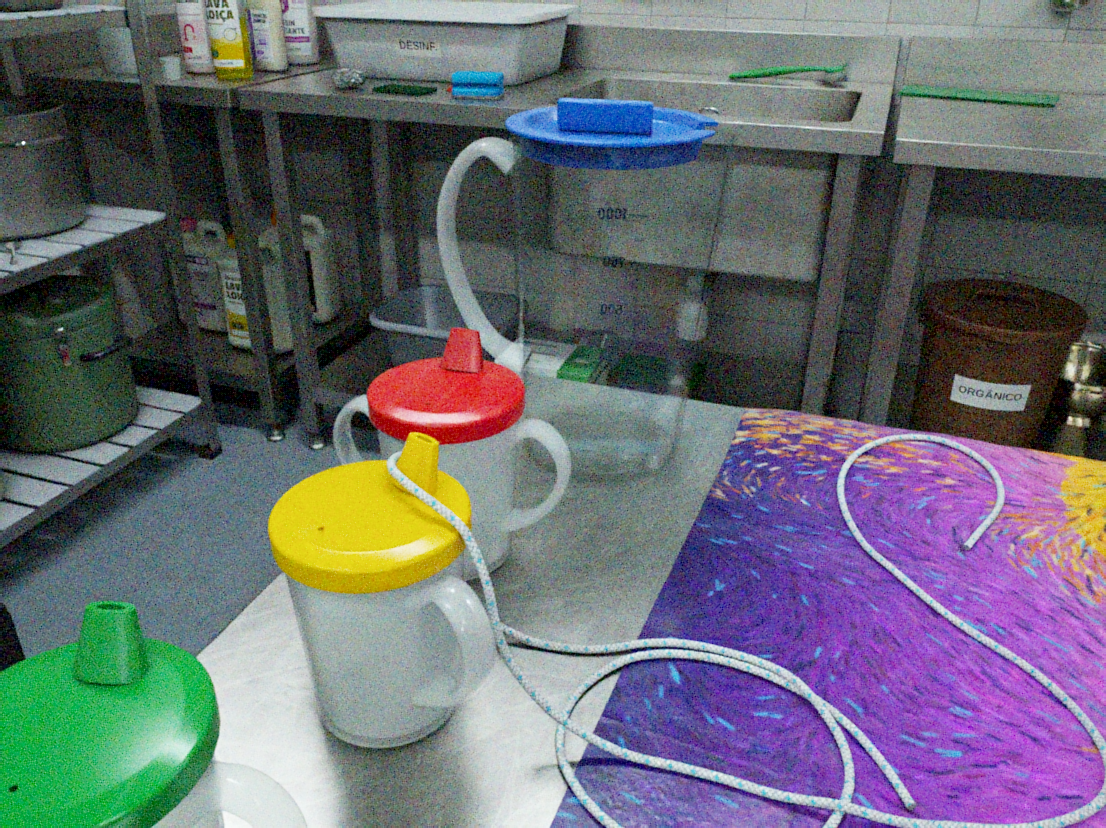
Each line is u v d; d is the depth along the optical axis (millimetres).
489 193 2536
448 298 2492
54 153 1827
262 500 2128
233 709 381
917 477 541
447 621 431
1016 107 1780
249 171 2772
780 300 2387
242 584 1852
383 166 2611
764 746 364
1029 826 328
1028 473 542
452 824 332
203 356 2195
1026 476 540
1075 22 1915
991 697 389
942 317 1735
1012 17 1949
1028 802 341
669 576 461
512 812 337
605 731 370
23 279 1697
